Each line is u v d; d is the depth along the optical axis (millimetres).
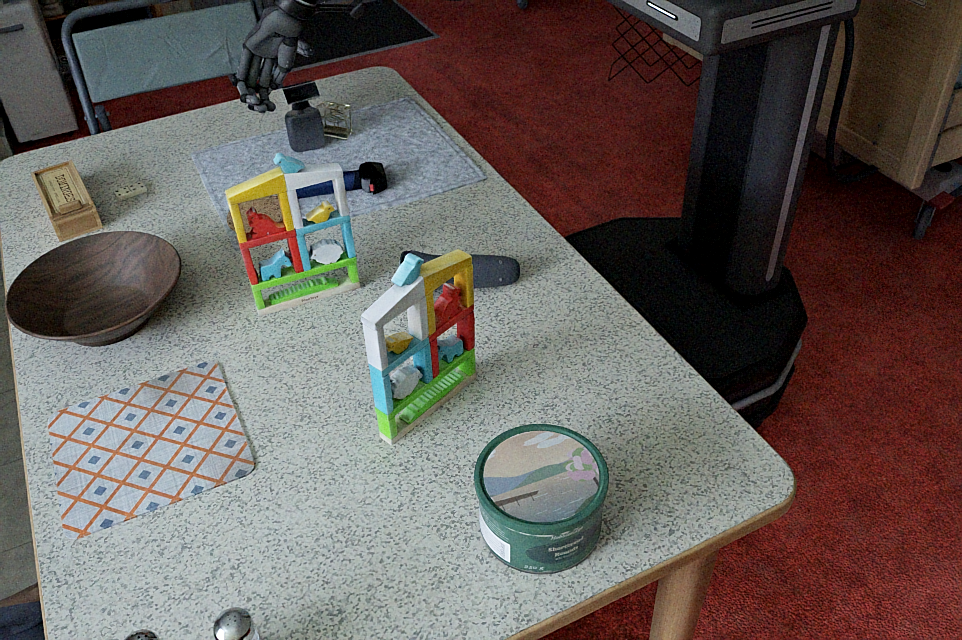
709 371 1707
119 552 855
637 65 3352
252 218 1041
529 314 1113
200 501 901
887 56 2019
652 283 1921
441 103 3157
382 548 851
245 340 1092
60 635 787
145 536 869
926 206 2392
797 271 2346
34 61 2839
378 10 3858
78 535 869
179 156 1452
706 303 1863
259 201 1318
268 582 825
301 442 959
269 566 839
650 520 866
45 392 1031
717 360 1730
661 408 981
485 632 779
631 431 957
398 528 869
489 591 811
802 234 2475
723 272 1877
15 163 1456
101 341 1080
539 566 813
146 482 919
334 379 1034
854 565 1649
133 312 1122
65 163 1359
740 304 1848
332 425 977
